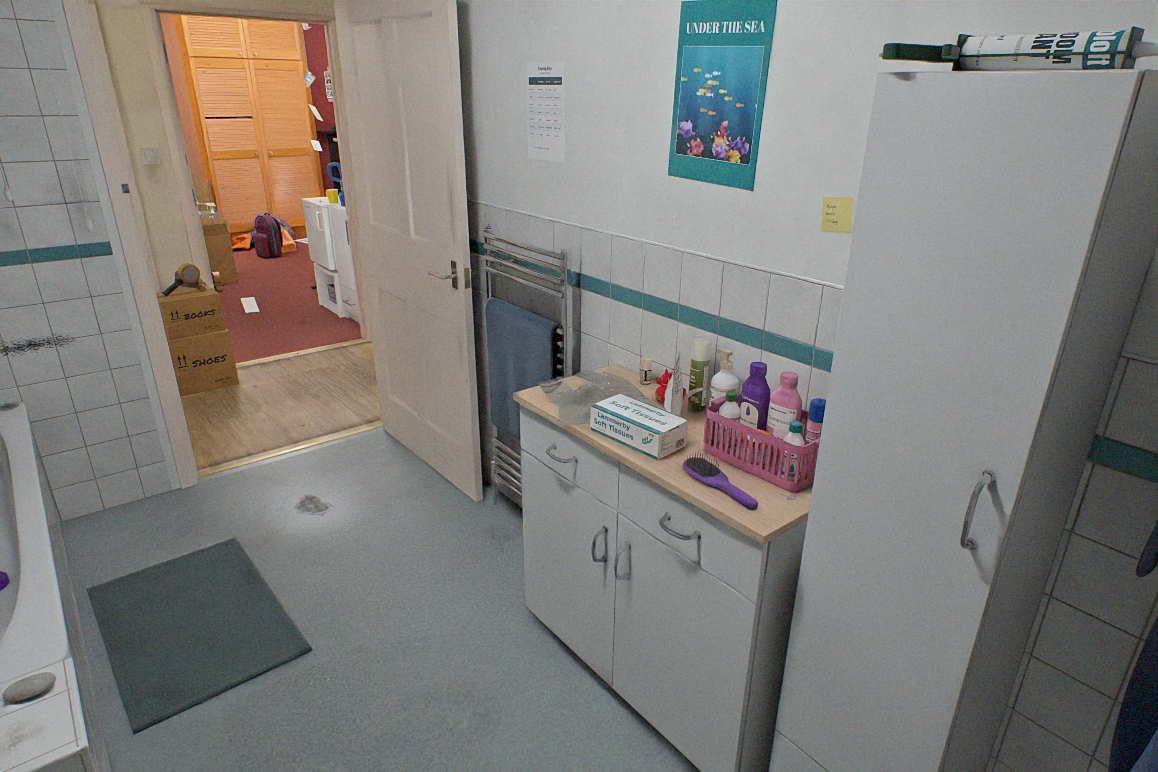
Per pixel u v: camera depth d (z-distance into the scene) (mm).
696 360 1899
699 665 1707
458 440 3096
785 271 1717
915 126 1080
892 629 1330
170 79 3955
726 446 1679
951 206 1067
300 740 1959
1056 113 935
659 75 1882
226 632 2324
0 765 1257
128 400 2935
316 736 1971
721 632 1614
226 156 7882
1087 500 1309
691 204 1901
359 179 3206
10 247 2544
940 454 1173
